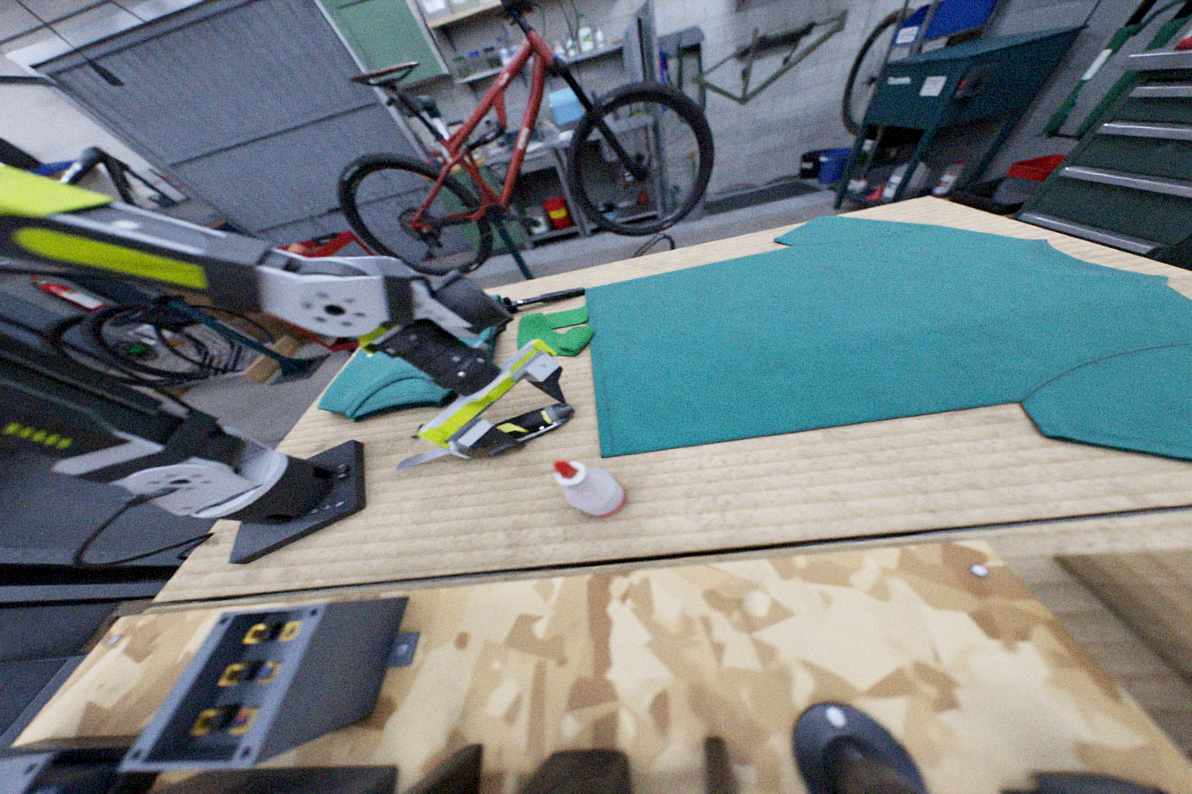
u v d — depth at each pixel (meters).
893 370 0.353
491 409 0.449
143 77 2.326
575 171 1.536
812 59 2.528
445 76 2.430
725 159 3.096
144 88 2.377
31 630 0.926
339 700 0.204
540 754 0.192
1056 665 0.176
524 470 0.363
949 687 0.178
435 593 0.271
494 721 0.206
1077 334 0.338
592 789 0.150
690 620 0.223
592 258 2.777
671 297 0.557
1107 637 0.190
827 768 0.161
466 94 2.553
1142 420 0.266
